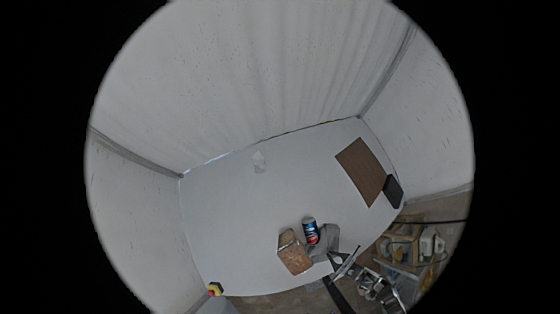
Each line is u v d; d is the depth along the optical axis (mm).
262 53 184
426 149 205
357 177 475
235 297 614
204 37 84
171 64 92
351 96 445
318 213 423
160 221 253
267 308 546
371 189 443
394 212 369
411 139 297
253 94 301
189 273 224
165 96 150
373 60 207
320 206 435
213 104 273
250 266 329
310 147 552
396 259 388
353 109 570
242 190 473
